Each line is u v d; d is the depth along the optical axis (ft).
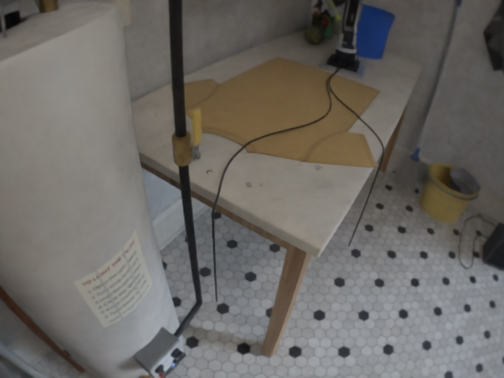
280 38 5.571
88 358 2.466
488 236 5.623
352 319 4.405
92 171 1.514
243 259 5.196
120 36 1.502
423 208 6.164
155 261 2.562
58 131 1.239
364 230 5.744
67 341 2.195
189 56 4.056
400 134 6.658
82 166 1.440
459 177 5.832
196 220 5.765
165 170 2.698
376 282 4.898
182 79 1.712
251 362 3.900
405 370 3.694
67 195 1.425
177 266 5.018
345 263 5.193
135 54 3.307
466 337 3.957
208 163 2.725
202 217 5.827
